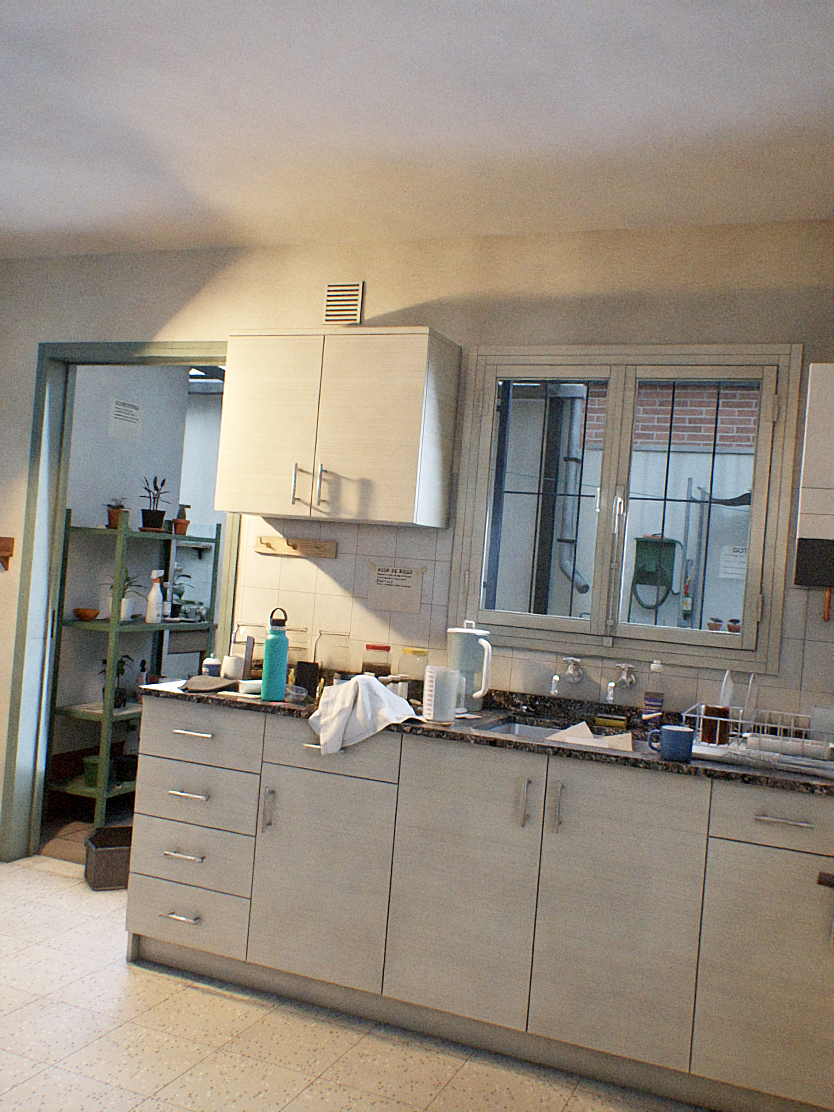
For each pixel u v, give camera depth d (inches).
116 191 134.99
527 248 138.76
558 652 135.33
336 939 120.92
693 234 130.61
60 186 134.77
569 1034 110.30
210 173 125.78
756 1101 105.30
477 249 141.43
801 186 115.33
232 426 141.21
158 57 96.72
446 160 115.92
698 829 106.03
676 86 94.39
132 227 150.01
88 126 114.31
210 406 329.63
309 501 136.37
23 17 91.20
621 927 108.63
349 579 146.97
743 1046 103.71
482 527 139.00
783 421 125.37
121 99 106.61
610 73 92.93
